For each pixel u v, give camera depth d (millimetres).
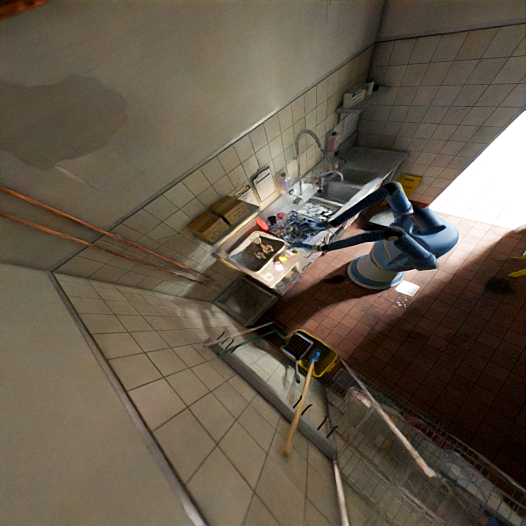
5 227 710
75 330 649
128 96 715
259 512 443
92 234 930
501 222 2252
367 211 2781
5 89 537
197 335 1181
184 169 1042
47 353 514
